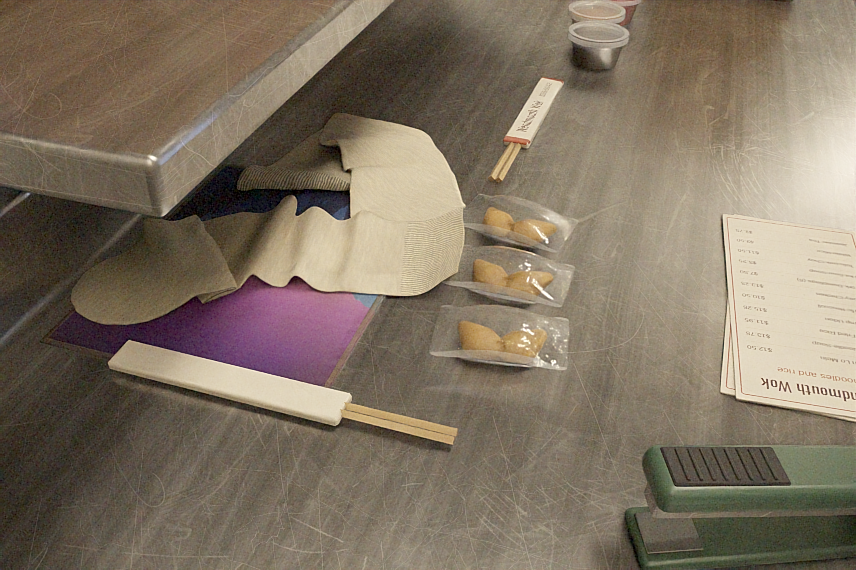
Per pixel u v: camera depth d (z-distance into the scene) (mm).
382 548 410
